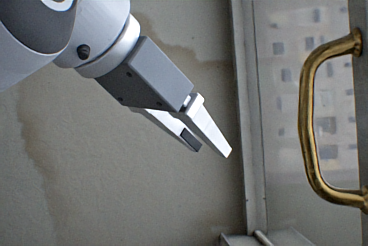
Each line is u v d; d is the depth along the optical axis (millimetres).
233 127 1273
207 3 1259
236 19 1230
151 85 628
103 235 1260
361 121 489
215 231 1278
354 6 483
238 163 1277
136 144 1258
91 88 1247
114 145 1255
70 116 1246
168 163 1265
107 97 1250
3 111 1234
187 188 1270
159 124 730
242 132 1239
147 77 624
